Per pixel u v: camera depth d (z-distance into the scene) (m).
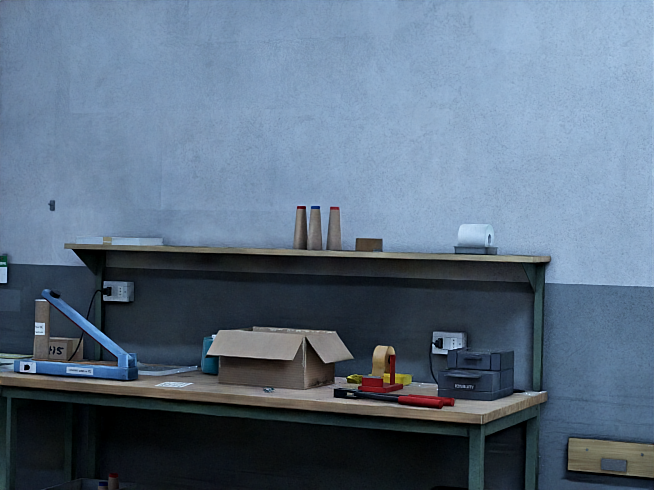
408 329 5.347
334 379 5.206
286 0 5.571
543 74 5.124
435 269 5.301
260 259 5.619
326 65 5.496
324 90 5.500
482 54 5.224
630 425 4.986
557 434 5.099
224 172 5.690
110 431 5.921
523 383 5.154
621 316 5.001
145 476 5.847
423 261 5.322
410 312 5.344
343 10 5.466
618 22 5.007
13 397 5.264
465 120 5.252
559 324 5.097
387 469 5.383
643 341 4.967
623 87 4.999
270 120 5.601
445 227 5.285
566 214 5.087
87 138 5.973
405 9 5.355
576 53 5.072
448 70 5.281
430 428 4.553
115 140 5.913
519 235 5.162
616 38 5.010
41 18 6.076
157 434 5.822
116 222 5.910
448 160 5.280
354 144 5.445
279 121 5.584
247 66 5.646
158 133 5.823
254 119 5.632
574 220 5.074
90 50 5.968
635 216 4.980
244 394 4.812
